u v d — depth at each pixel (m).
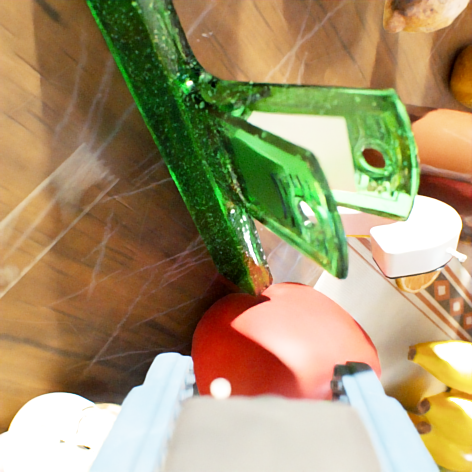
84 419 0.160
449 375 0.313
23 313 0.161
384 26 0.213
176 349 0.213
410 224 0.175
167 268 0.193
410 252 0.163
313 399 0.166
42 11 0.133
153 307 0.196
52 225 0.156
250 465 0.052
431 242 0.164
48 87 0.141
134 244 0.179
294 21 0.188
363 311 0.305
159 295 0.195
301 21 0.191
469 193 0.201
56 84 0.142
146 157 0.169
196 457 0.053
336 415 0.062
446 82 0.270
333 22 0.201
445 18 0.200
